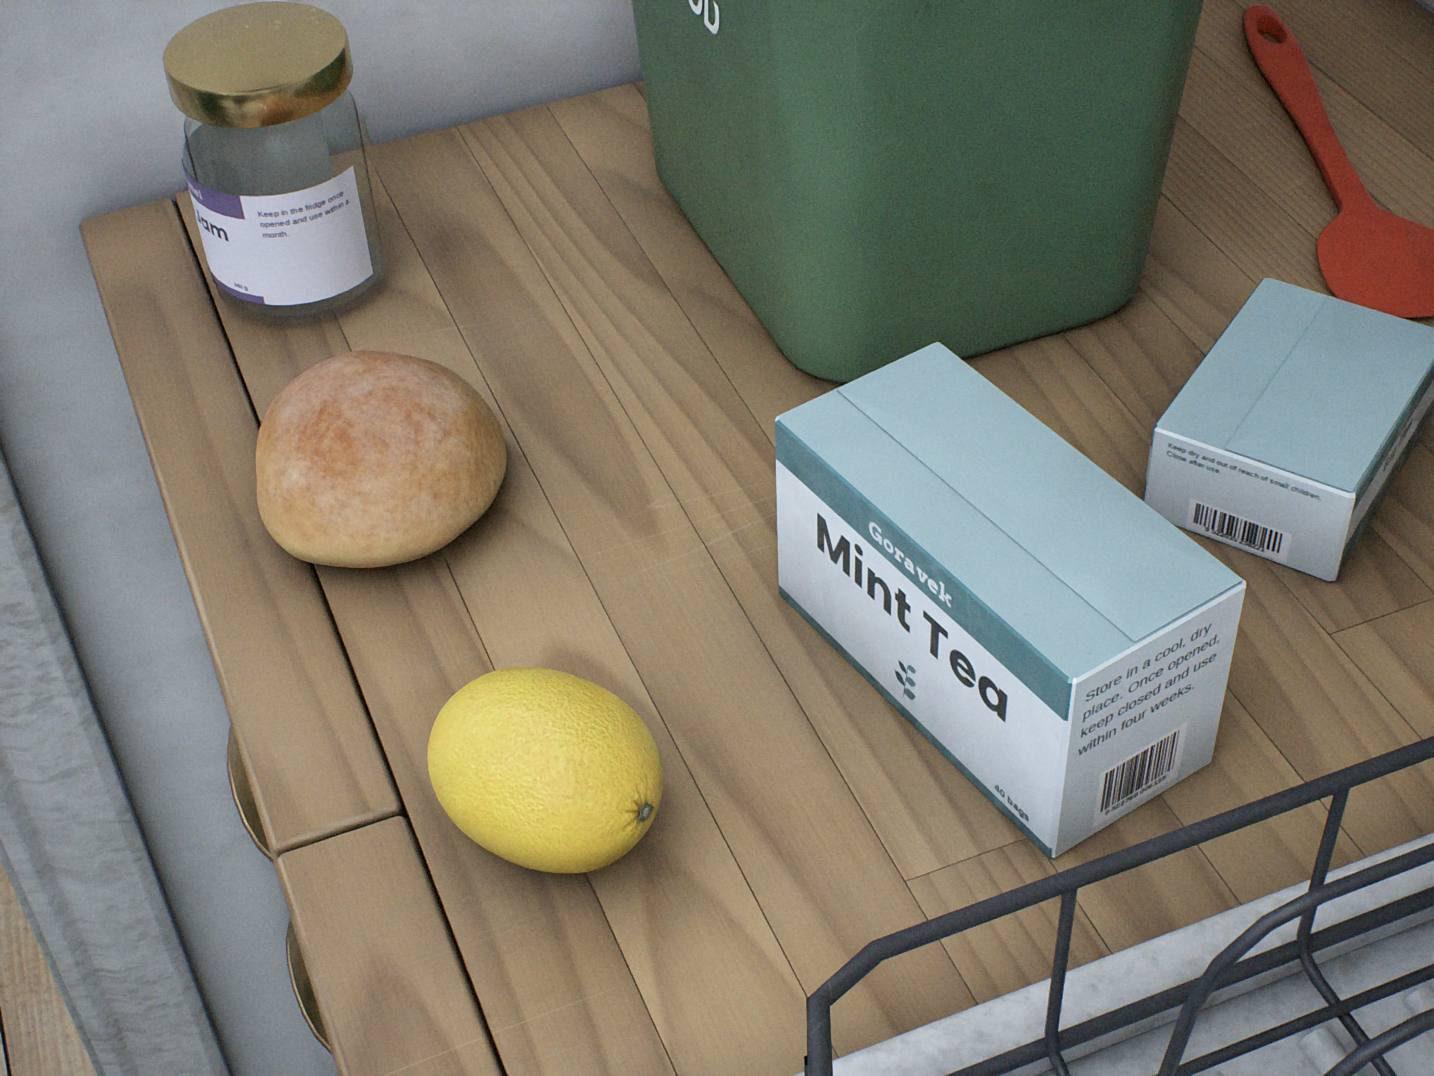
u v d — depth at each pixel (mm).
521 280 821
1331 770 619
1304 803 483
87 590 1008
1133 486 716
